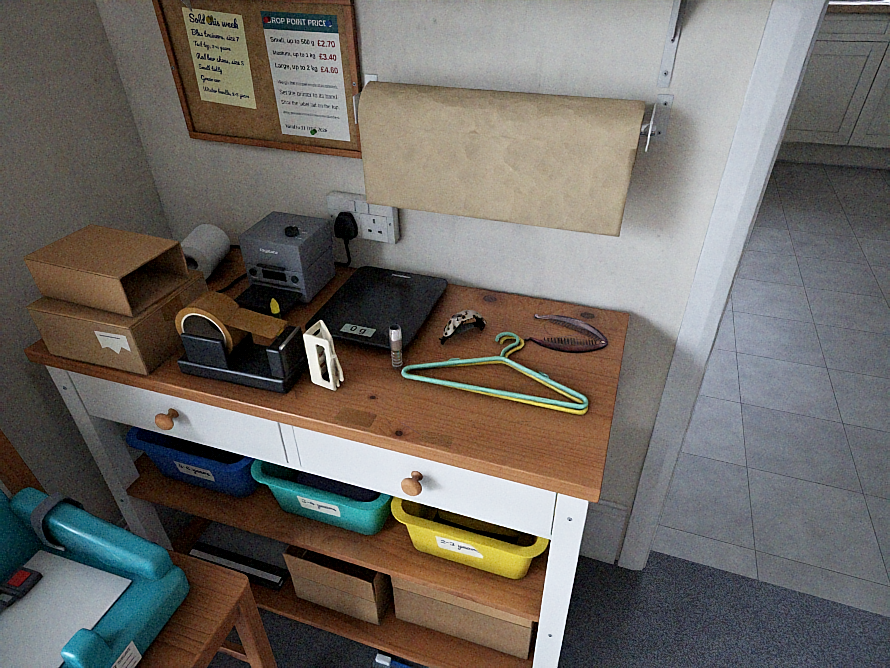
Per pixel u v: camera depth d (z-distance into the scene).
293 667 1.367
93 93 1.184
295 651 1.395
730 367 2.231
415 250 1.236
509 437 0.869
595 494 0.795
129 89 1.244
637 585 1.522
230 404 0.949
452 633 1.302
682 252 1.055
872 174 3.767
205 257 1.204
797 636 1.421
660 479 1.351
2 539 0.970
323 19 1.022
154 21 1.139
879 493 1.758
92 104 1.185
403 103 0.957
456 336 1.076
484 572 1.101
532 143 0.913
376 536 1.165
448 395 0.945
